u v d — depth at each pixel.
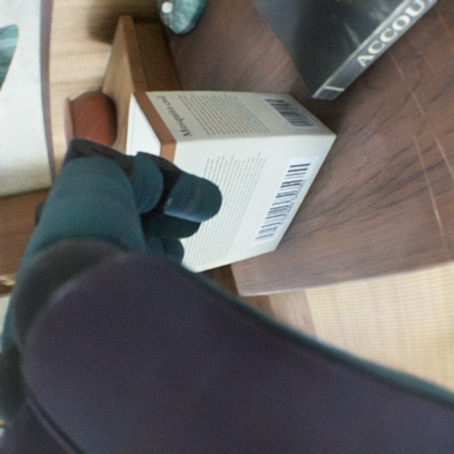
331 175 0.222
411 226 0.170
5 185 0.970
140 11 0.476
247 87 0.290
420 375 0.807
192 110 0.183
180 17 0.339
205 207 0.081
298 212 0.262
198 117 0.178
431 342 0.774
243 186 0.206
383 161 0.180
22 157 0.841
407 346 0.864
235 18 0.280
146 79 0.444
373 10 0.133
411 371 0.844
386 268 0.191
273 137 0.184
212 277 2.139
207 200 0.081
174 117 0.172
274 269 0.307
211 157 0.173
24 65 0.492
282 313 1.491
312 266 0.258
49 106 0.658
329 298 1.184
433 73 0.132
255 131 0.182
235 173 0.192
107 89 0.593
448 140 0.136
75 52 0.522
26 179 0.995
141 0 0.449
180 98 0.191
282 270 0.296
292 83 0.237
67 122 0.496
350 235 0.216
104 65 0.596
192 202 0.079
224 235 0.240
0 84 0.311
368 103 0.180
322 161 0.225
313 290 1.262
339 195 0.219
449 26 0.114
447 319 0.721
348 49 0.159
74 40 0.488
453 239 0.143
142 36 0.462
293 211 0.261
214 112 0.187
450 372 0.699
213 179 0.188
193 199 0.079
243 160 0.187
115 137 0.561
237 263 0.370
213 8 0.310
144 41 0.461
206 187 0.081
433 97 0.137
